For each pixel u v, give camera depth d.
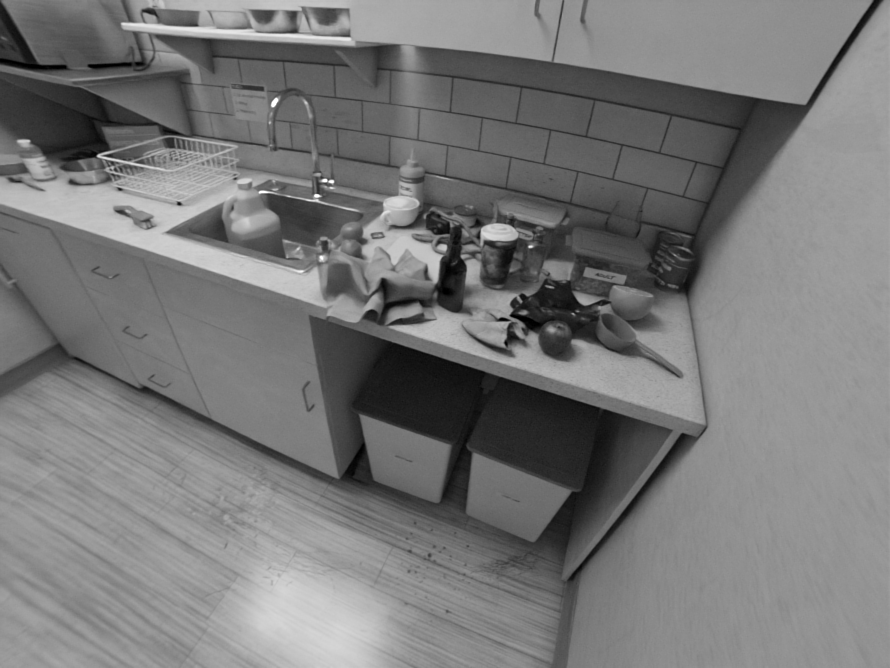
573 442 1.209
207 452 1.581
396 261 1.034
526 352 0.833
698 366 0.847
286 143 1.442
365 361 1.384
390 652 1.117
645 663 0.642
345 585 1.253
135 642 1.080
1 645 1.070
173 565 1.240
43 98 1.557
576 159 1.129
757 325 0.635
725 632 0.477
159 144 1.504
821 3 0.570
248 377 1.268
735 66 0.642
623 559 0.915
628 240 1.008
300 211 1.373
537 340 0.864
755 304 0.661
